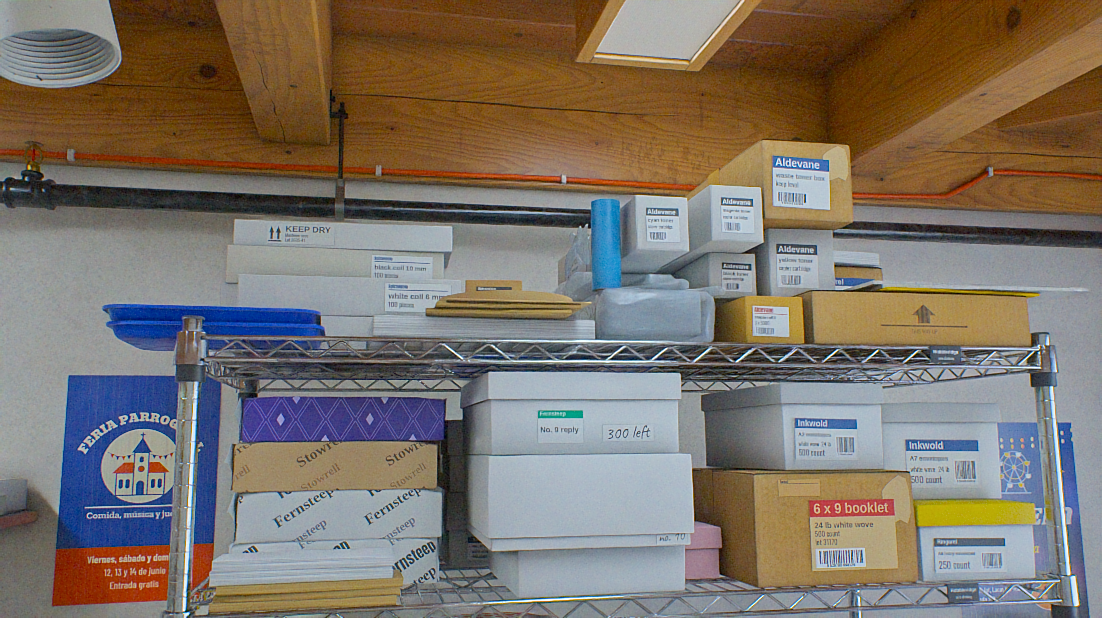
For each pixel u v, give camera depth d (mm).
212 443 1828
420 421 1305
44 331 1796
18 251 1806
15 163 1828
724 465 1482
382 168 1936
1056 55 1523
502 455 1188
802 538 1228
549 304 1162
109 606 1752
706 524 1348
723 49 2055
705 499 1388
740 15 1559
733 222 1307
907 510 1263
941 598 2106
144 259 1852
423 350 1274
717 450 1512
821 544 1230
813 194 1352
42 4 972
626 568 1175
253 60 1508
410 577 1270
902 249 2212
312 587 1092
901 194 2185
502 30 1951
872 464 1309
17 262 1803
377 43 1984
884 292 1326
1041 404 1340
